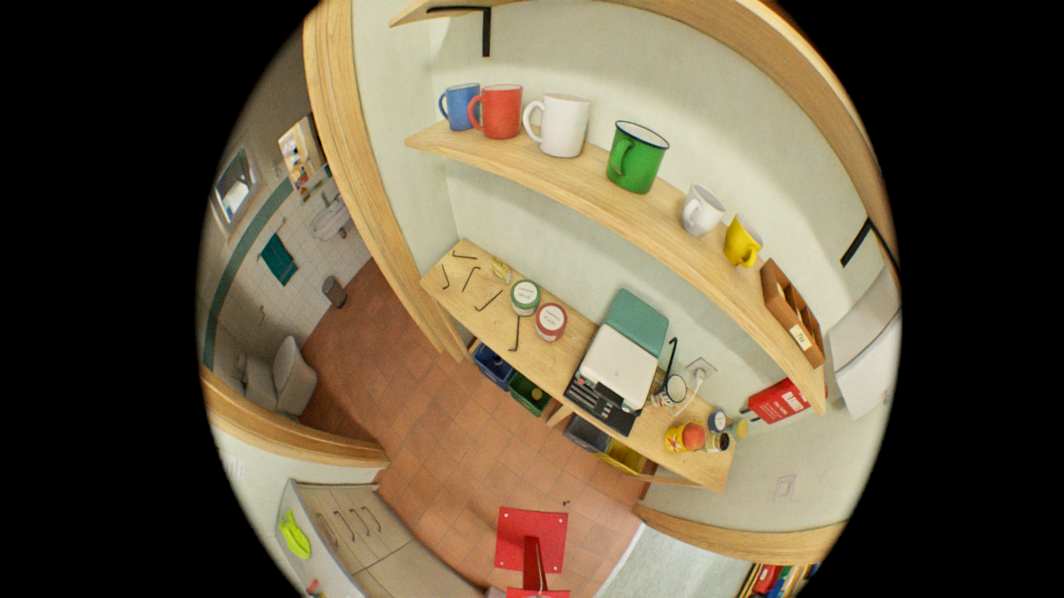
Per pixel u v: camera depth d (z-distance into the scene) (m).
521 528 1.041
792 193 0.173
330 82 0.149
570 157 0.324
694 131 0.247
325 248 1.322
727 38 0.078
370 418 1.223
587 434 1.402
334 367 1.327
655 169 0.261
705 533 0.484
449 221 0.859
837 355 0.148
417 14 0.131
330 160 0.353
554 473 1.261
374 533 0.553
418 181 0.613
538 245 0.692
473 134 0.364
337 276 1.583
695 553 0.871
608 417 0.610
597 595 0.769
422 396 1.394
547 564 0.912
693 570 0.775
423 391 1.412
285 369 0.792
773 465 0.385
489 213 0.722
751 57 0.076
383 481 1.020
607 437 1.198
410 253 0.744
